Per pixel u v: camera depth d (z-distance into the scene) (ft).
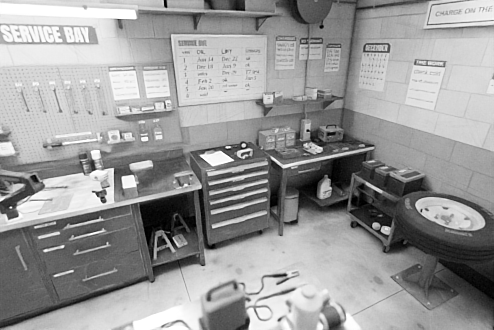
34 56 6.677
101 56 7.244
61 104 7.193
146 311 7.220
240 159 8.551
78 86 7.204
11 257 6.197
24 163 7.336
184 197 9.605
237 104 9.408
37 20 6.463
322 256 9.068
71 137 7.573
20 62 6.611
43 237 6.322
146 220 9.454
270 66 9.401
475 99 7.095
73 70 7.032
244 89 9.254
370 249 9.362
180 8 6.898
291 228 10.429
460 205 7.289
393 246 9.495
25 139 7.148
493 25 6.512
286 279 4.585
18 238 6.110
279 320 3.939
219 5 7.210
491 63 6.668
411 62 8.448
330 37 9.974
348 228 10.417
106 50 7.242
